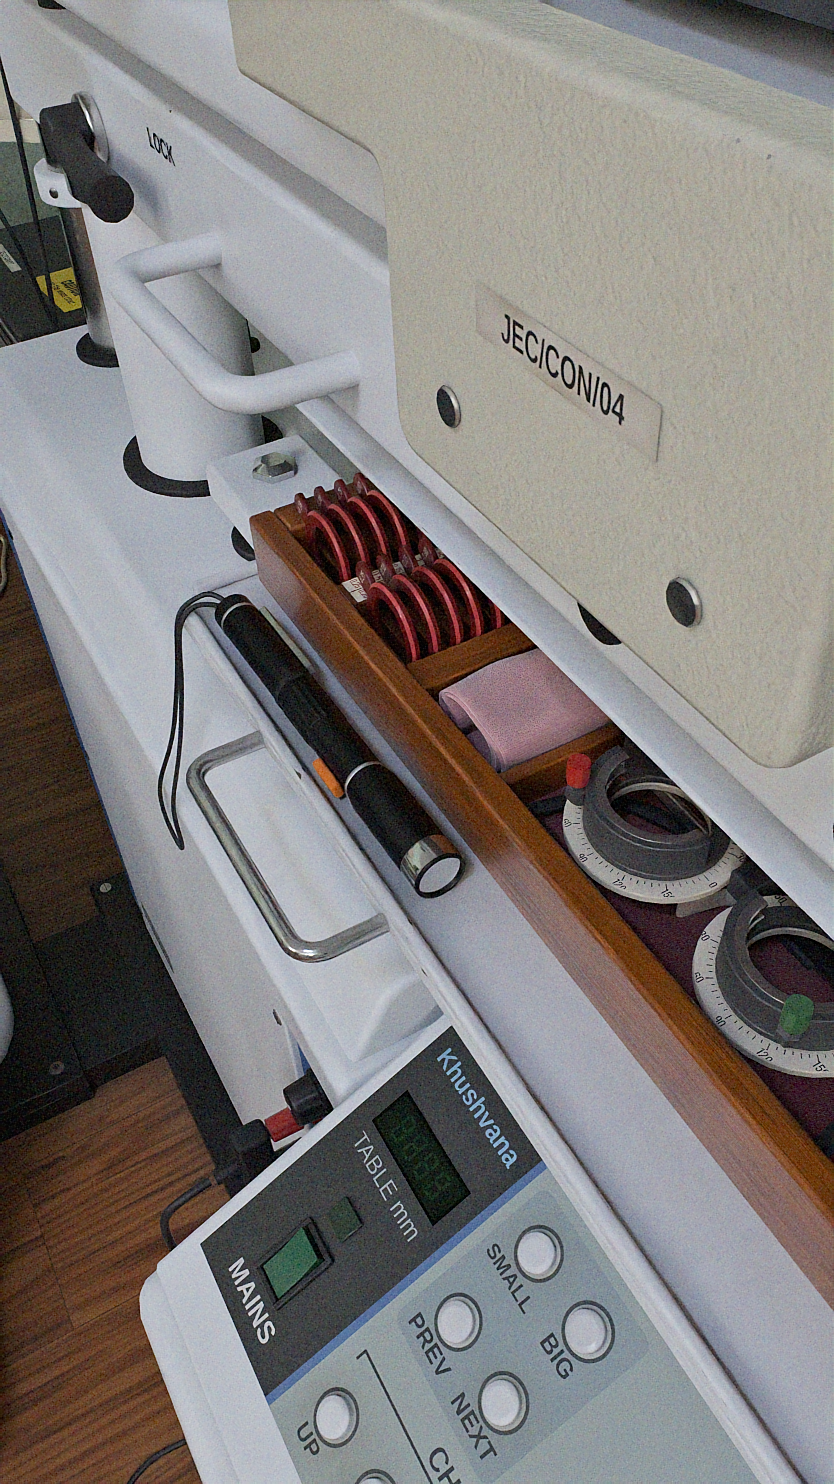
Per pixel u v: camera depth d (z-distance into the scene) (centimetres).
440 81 18.4
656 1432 33.8
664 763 27.3
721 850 35.3
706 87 14.5
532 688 40.4
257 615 47.3
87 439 71.3
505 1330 37.0
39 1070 105.8
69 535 67.1
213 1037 93.5
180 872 68.4
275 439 69.5
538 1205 38.3
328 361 32.3
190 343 33.4
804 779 21.6
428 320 21.8
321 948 37.6
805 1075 30.8
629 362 16.8
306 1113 50.1
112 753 78.2
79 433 71.9
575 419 18.6
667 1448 33.5
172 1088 108.3
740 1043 31.2
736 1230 30.6
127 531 64.2
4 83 71.5
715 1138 31.2
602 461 18.4
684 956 35.4
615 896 37.1
